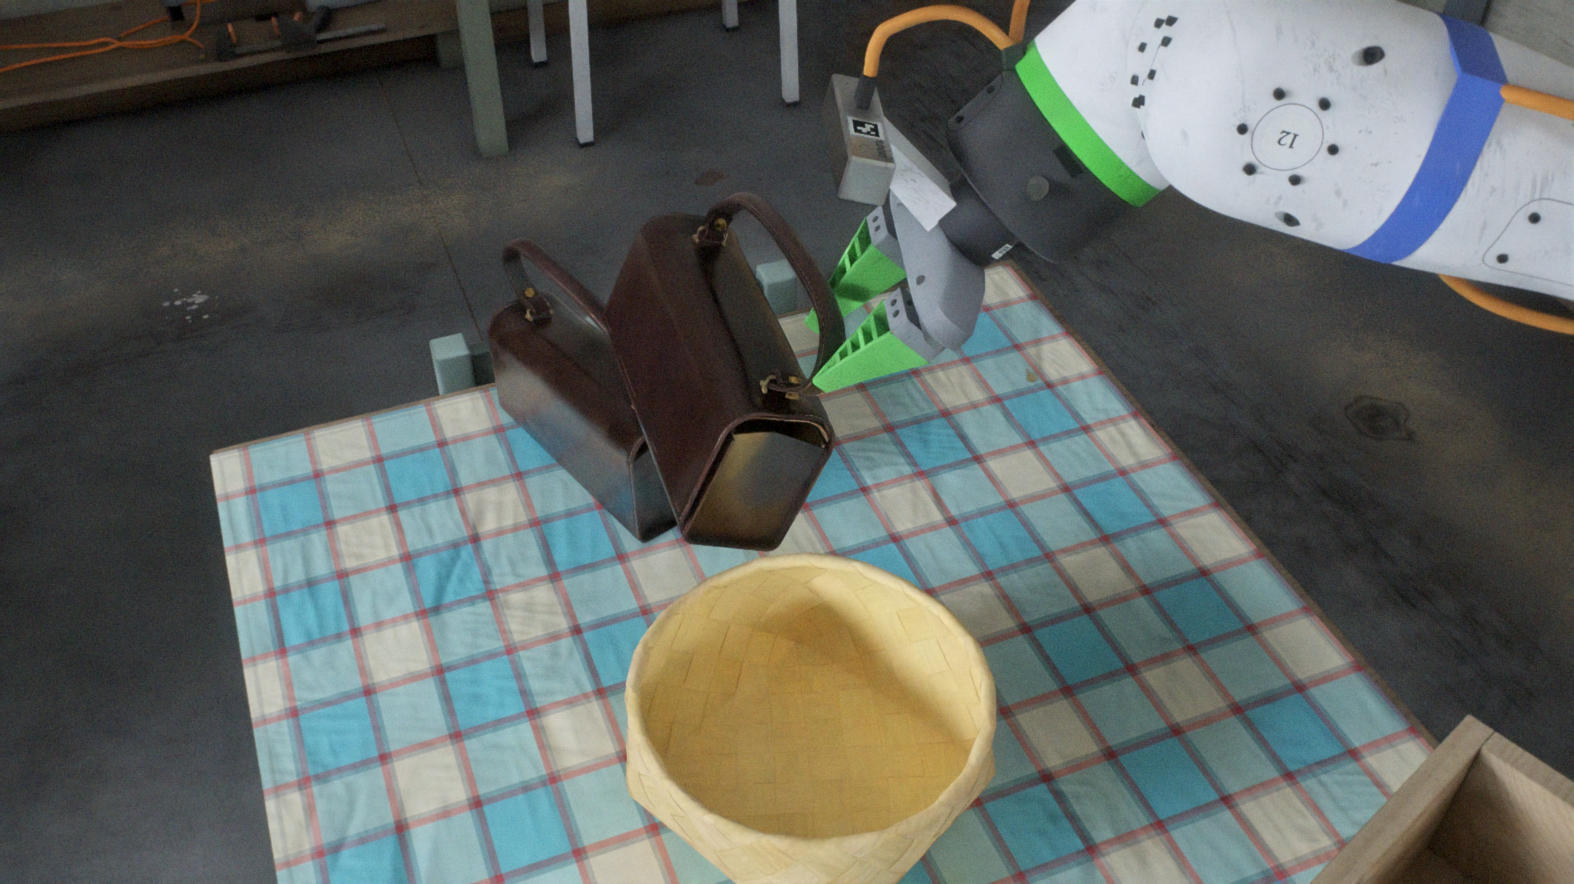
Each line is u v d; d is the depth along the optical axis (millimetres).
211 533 2400
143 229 3056
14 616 2265
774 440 897
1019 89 744
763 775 1033
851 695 1086
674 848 993
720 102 3452
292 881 973
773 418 872
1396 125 578
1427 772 883
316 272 2943
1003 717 1074
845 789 1025
